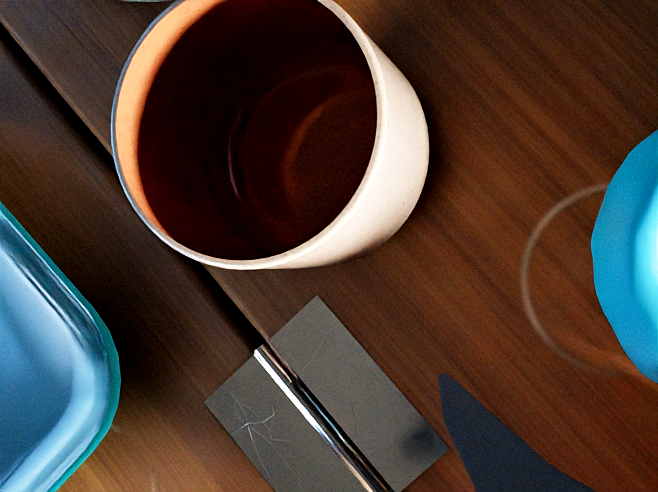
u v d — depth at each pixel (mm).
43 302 338
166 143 279
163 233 242
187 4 244
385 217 264
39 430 337
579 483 104
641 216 250
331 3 231
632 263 251
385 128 227
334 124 312
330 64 312
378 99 227
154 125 270
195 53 274
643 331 251
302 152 315
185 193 284
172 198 272
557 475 107
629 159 260
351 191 310
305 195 314
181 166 288
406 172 261
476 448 121
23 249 335
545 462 111
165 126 277
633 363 262
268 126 319
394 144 238
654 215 249
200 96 295
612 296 256
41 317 338
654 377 256
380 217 259
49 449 333
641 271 250
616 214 256
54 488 317
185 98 286
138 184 252
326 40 305
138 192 249
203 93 296
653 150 254
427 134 289
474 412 130
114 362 312
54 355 336
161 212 256
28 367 339
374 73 227
